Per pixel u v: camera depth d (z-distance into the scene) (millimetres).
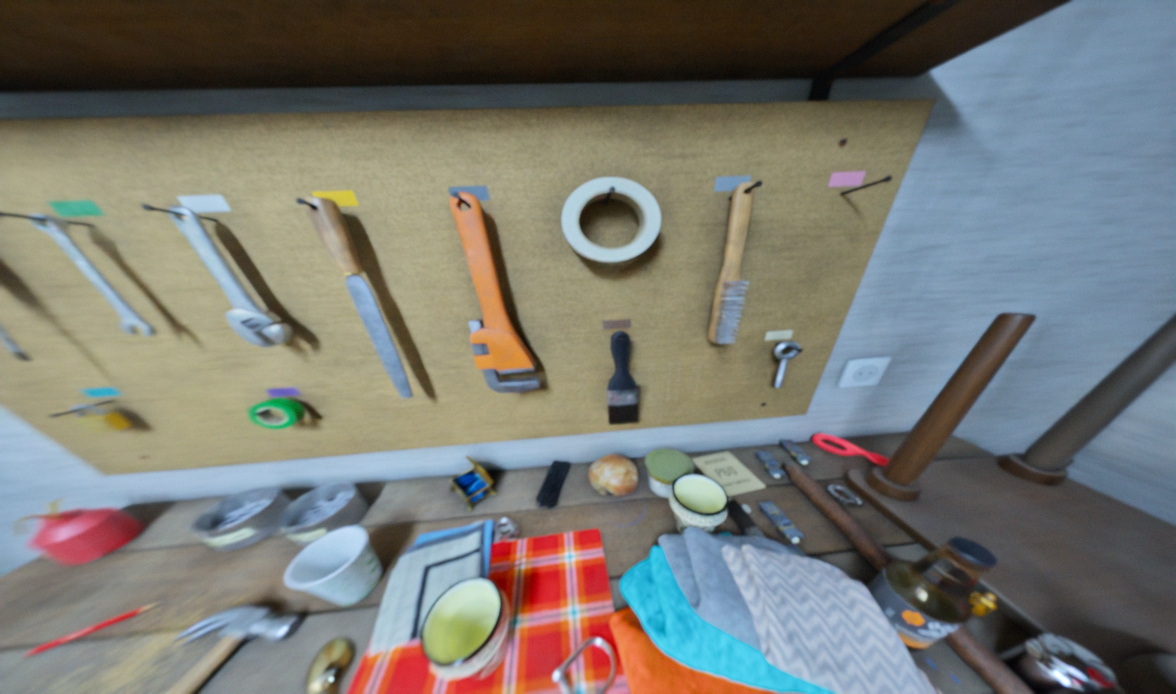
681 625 306
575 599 385
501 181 335
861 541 422
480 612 352
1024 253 478
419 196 335
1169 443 645
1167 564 375
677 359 484
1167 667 272
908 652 323
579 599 384
